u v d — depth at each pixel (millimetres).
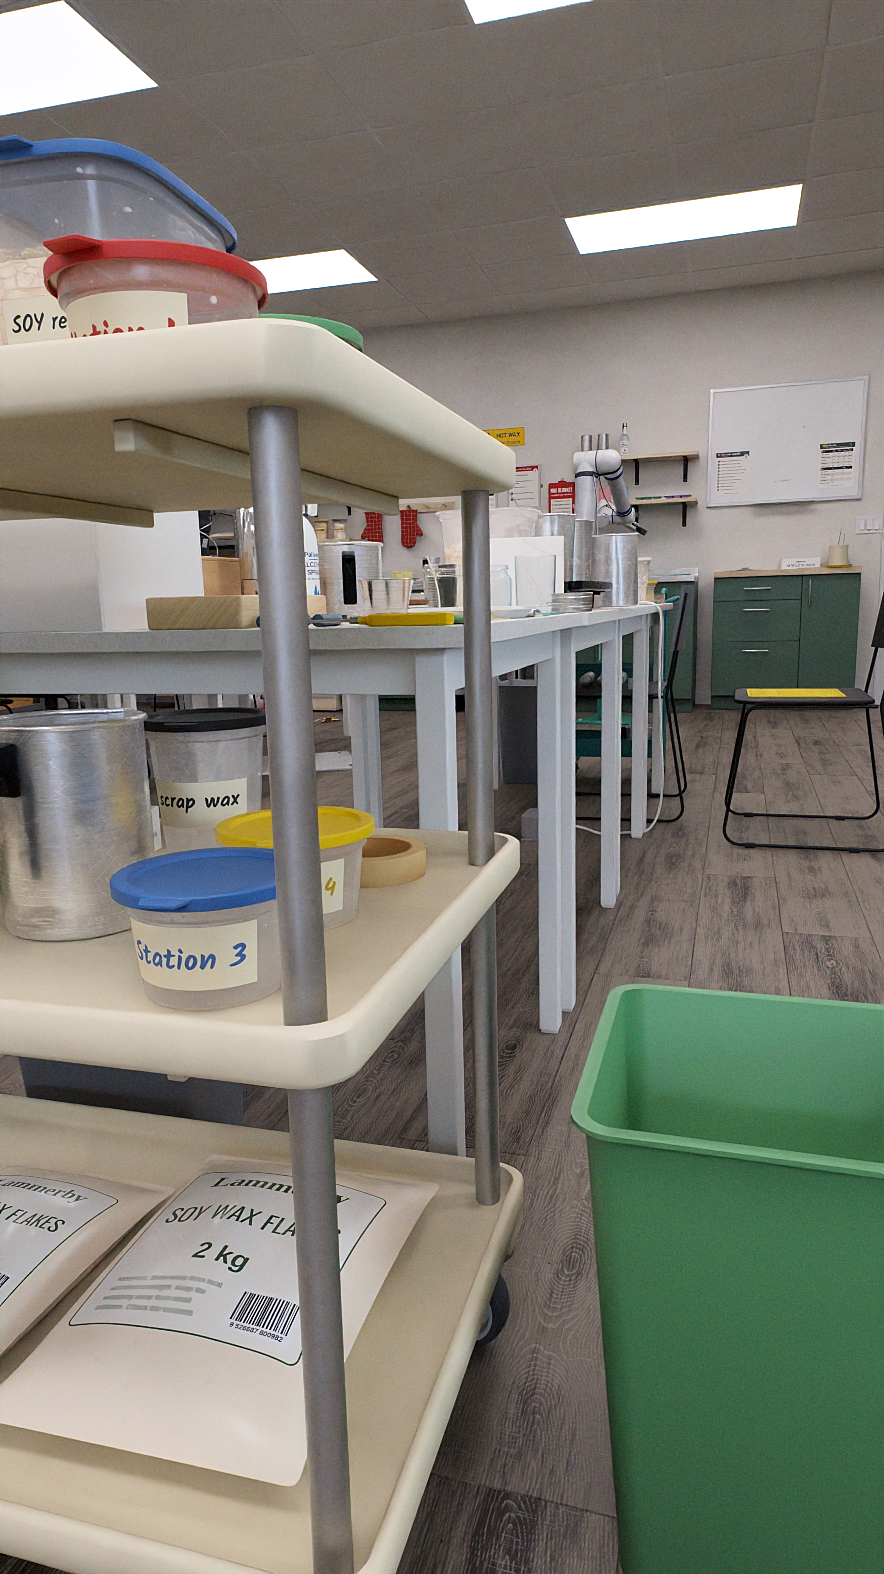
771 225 5445
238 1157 1036
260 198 4931
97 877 734
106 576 1110
